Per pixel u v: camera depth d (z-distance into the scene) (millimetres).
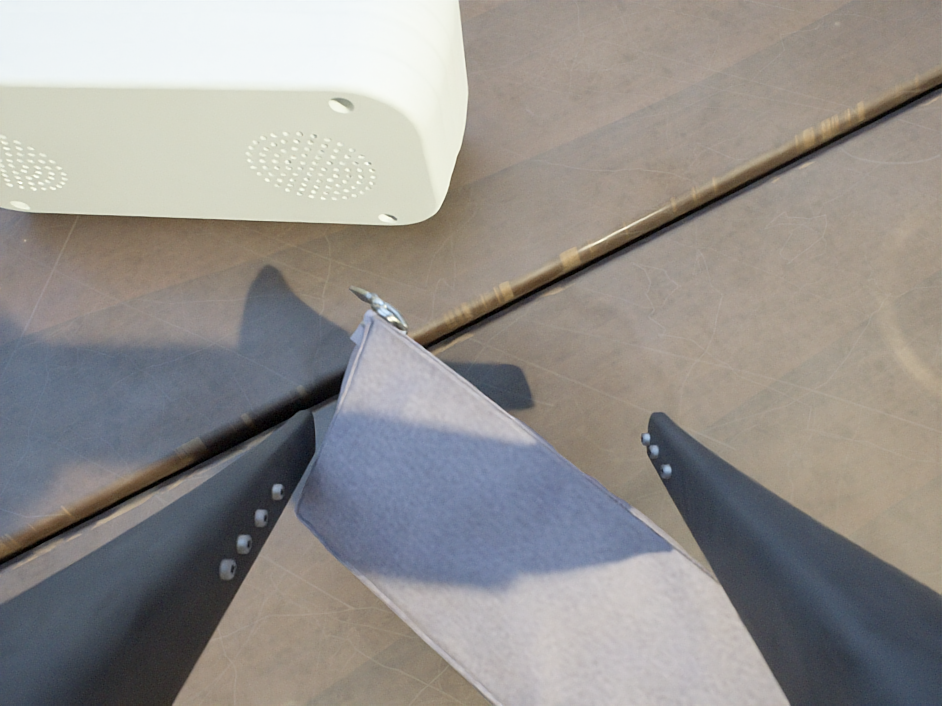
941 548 159
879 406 169
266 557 173
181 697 166
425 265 191
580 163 195
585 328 181
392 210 180
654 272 184
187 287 196
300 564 172
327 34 132
